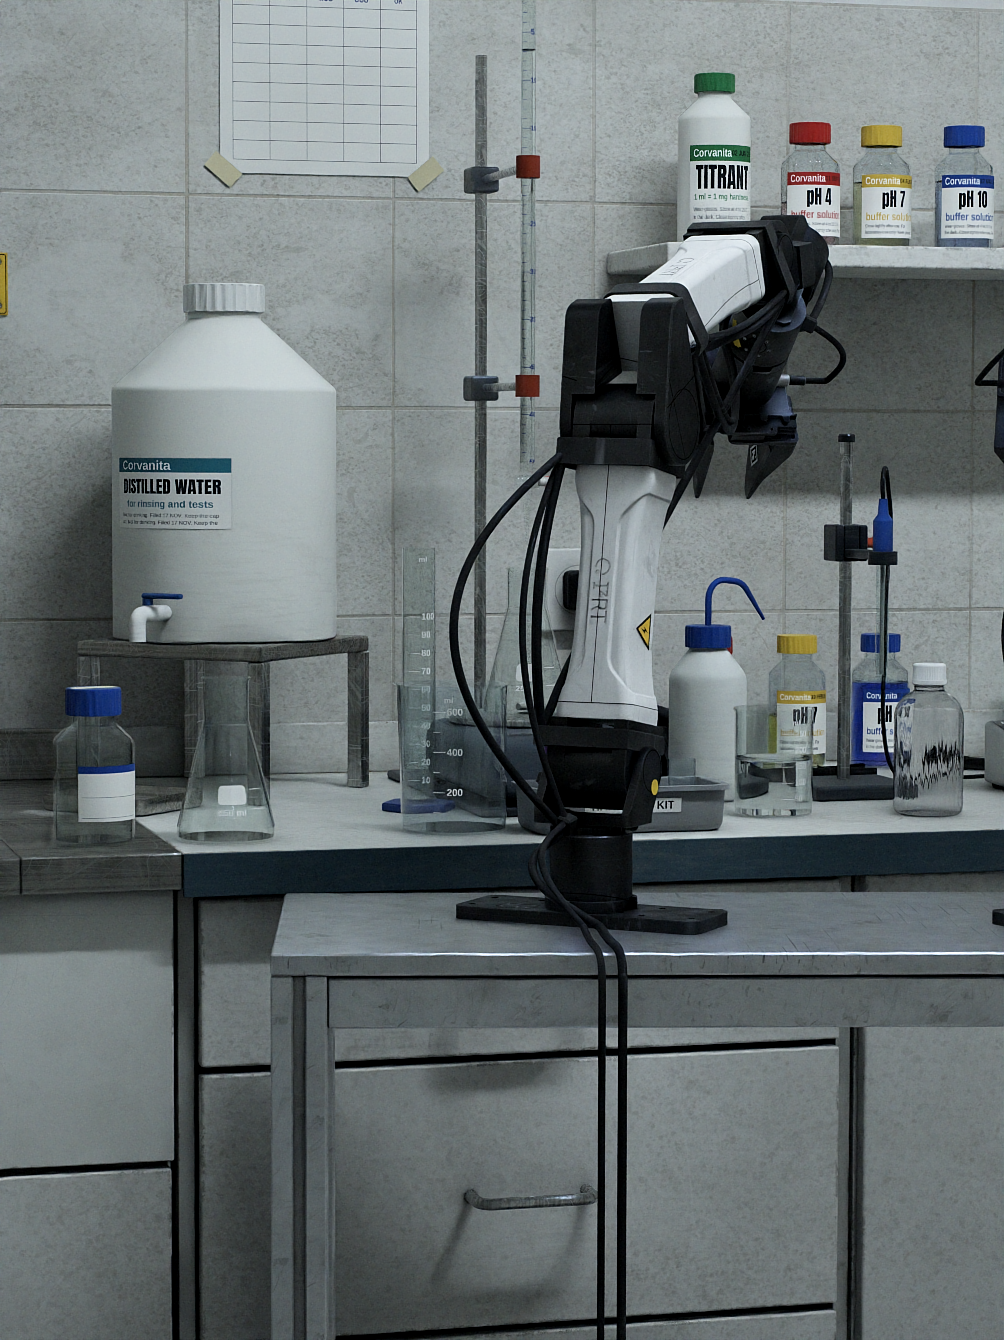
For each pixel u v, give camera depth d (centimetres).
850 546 317.0
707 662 311.8
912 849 289.3
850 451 317.6
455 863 278.9
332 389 316.8
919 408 353.5
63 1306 275.5
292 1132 241.0
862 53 349.2
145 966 275.3
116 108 329.8
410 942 245.5
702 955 240.9
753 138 346.8
